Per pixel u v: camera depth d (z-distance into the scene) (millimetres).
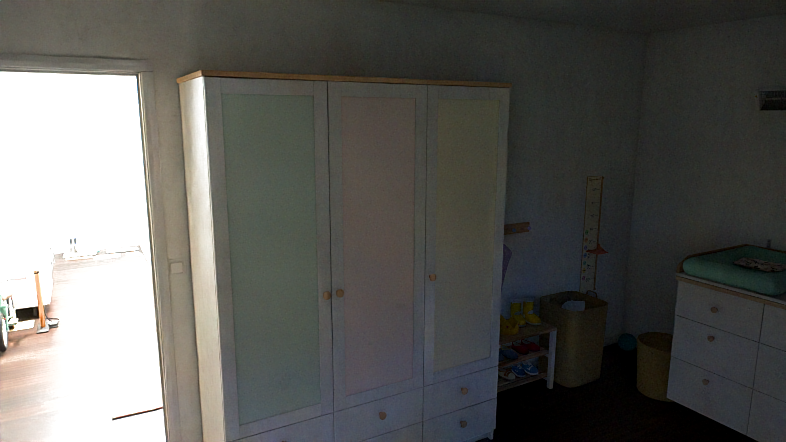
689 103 3872
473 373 2975
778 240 3452
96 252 7428
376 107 2428
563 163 3886
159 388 3722
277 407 2427
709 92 3743
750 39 3488
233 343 2271
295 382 2451
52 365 4071
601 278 4301
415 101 2521
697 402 3239
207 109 2070
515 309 3726
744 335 2969
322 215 2377
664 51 3999
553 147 3812
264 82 2159
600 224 4191
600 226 4194
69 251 7423
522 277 3869
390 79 2426
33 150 5046
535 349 3723
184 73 2556
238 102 2128
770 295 2856
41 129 7050
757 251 3414
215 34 2596
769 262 3254
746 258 3299
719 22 3619
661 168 4104
